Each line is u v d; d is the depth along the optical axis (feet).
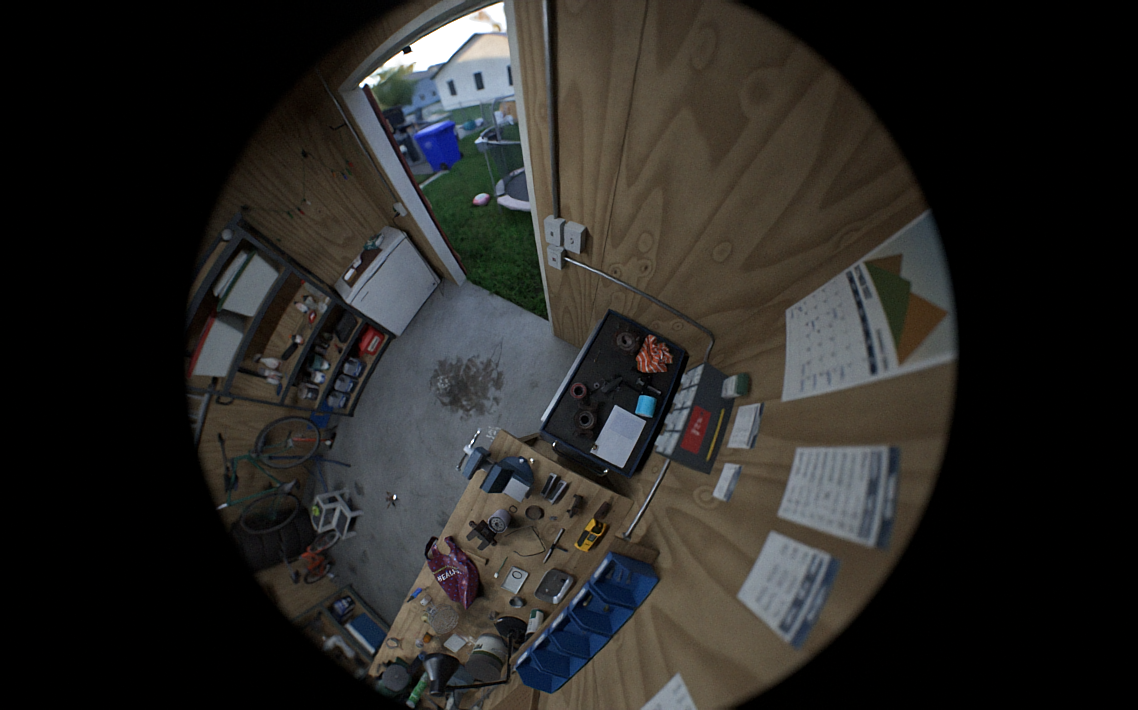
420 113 14.177
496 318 6.545
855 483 0.328
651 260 2.217
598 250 2.529
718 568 0.731
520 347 6.236
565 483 2.465
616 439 2.865
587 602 1.094
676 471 1.994
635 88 0.738
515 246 7.536
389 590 3.111
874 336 0.434
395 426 5.292
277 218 1.622
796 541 0.442
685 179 1.213
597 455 2.791
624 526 2.191
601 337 3.368
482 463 2.289
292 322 3.019
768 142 0.606
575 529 2.272
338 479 4.361
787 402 0.999
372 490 4.458
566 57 0.644
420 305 6.523
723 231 1.401
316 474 4.230
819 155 0.439
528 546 2.162
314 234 2.752
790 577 0.343
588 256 2.724
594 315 4.078
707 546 0.942
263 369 2.223
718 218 1.332
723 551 0.798
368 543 3.698
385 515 4.219
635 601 0.997
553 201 2.039
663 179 1.318
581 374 3.172
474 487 2.425
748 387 1.537
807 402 0.820
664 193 1.431
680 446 1.539
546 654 0.811
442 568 1.852
